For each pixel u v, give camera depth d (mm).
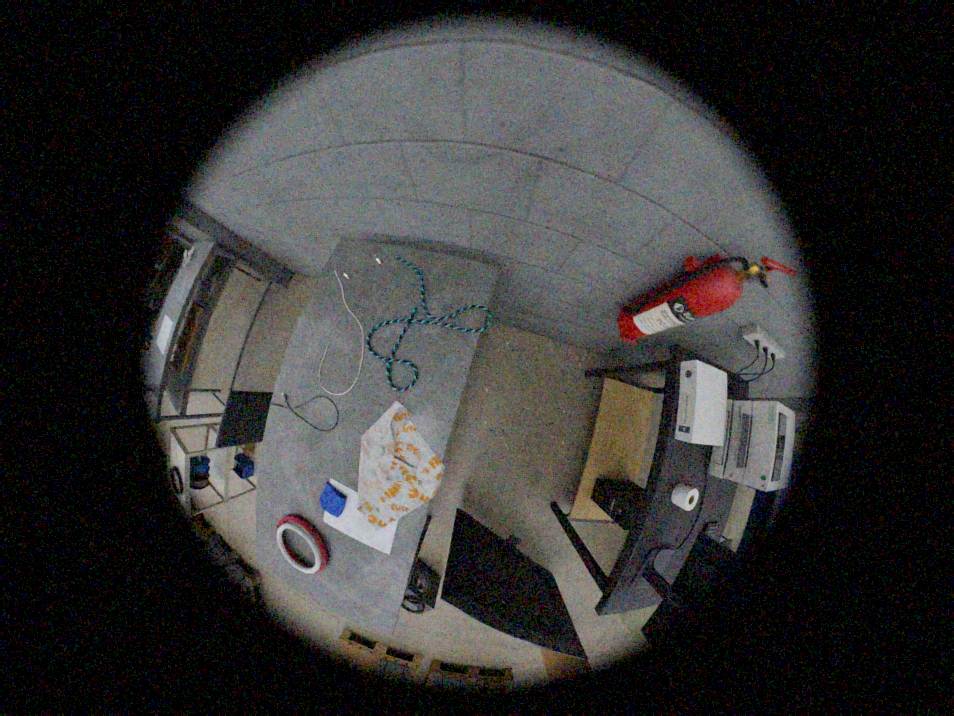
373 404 536
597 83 141
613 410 1173
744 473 338
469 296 611
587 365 1434
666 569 401
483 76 174
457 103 229
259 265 1166
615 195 328
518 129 262
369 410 532
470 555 796
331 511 446
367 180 449
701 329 620
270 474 464
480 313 600
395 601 388
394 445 512
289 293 1522
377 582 404
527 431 1328
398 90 203
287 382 538
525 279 810
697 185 209
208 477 639
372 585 399
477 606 510
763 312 341
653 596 370
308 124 248
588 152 263
